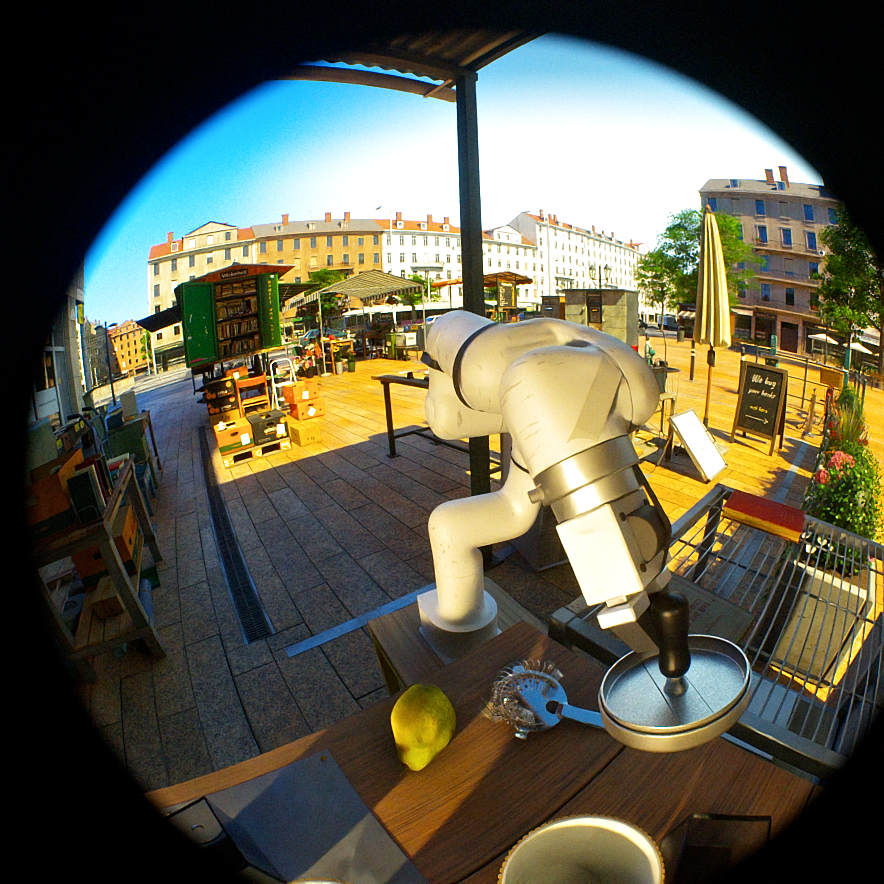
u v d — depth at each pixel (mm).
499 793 304
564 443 259
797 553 1213
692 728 207
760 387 3584
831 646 1033
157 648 1336
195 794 247
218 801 249
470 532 610
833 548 1054
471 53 1035
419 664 677
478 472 1930
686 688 257
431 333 450
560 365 266
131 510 1869
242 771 294
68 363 5933
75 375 6328
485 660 475
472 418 494
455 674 454
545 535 1977
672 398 3260
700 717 221
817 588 1077
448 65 1058
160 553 2116
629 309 7931
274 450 4135
